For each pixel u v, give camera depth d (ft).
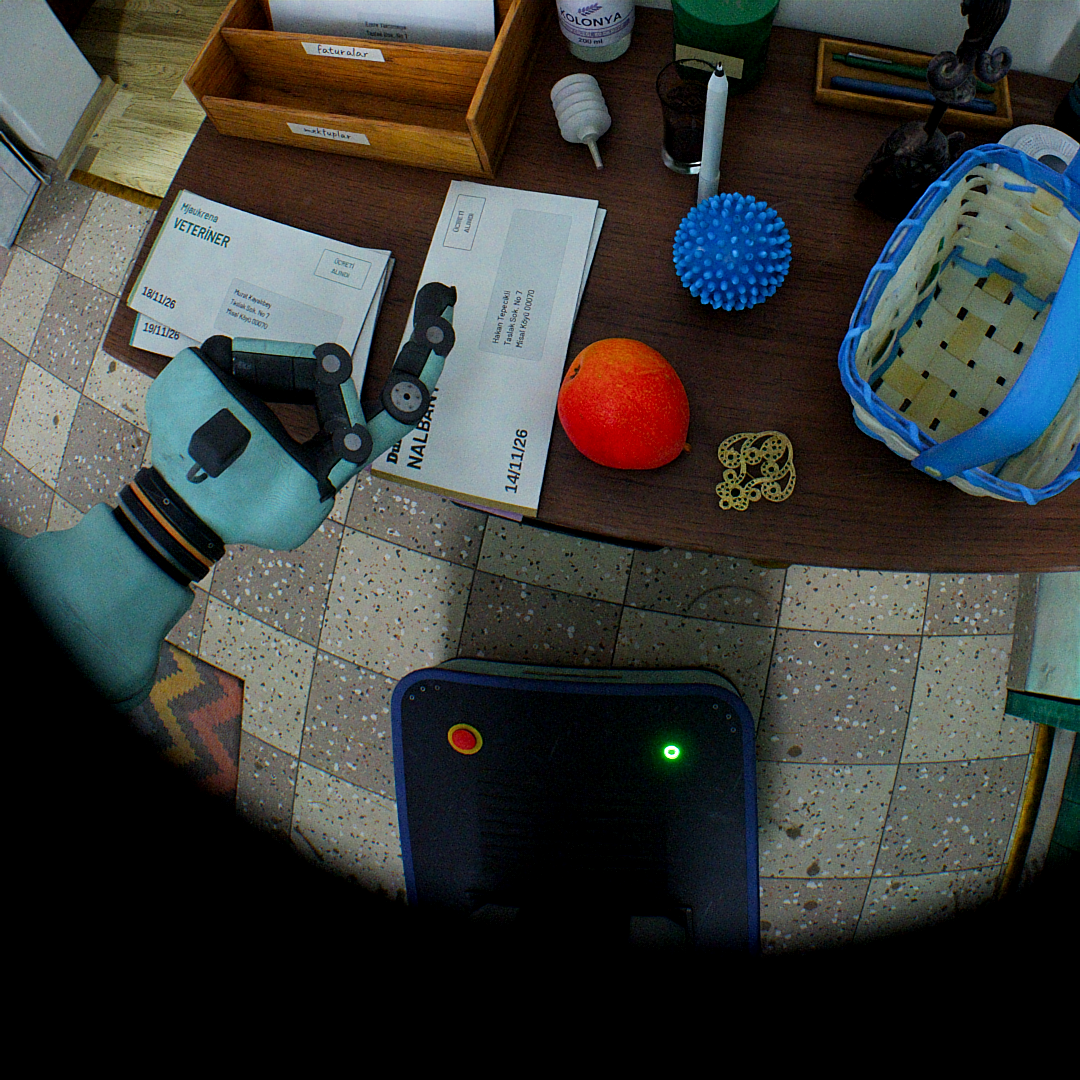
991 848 2.344
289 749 2.531
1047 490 0.971
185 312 1.414
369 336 1.440
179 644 2.760
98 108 4.851
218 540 0.825
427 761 2.102
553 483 1.320
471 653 3.082
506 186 1.692
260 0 1.792
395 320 1.490
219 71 1.671
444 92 1.741
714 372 1.467
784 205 1.693
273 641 2.926
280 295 1.465
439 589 3.275
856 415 1.341
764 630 3.255
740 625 3.271
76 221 4.310
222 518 0.821
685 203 1.687
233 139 1.731
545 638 3.175
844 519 1.298
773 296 1.567
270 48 1.678
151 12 5.601
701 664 3.138
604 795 2.093
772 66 1.924
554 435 1.376
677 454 1.290
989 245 1.508
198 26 5.485
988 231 1.478
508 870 1.808
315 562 3.258
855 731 2.898
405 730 2.178
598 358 1.250
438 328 1.236
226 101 1.601
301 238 1.550
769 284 1.435
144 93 5.049
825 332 1.523
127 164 4.642
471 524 3.508
